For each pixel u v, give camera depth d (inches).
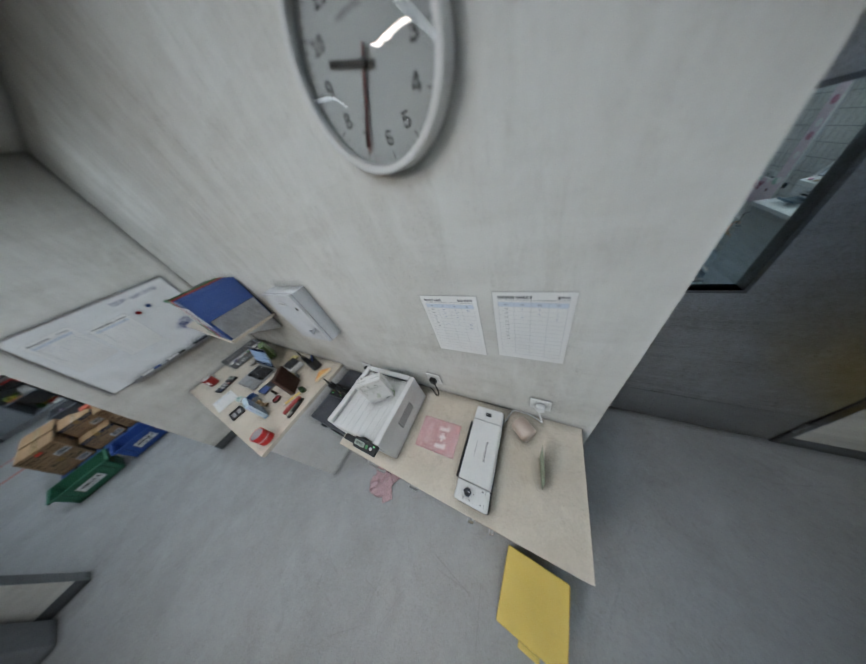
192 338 74.56
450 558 45.13
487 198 15.84
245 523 60.74
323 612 43.53
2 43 25.36
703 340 36.76
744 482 42.46
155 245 57.85
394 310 31.83
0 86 31.82
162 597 51.87
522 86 11.27
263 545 55.44
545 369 27.34
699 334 36.33
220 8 14.10
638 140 10.97
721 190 11.00
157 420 68.72
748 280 28.97
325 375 62.64
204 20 14.98
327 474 65.93
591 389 26.49
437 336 32.01
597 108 10.78
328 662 38.43
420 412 44.26
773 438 45.24
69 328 54.04
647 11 8.49
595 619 35.08
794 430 41.47
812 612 30.51
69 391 54.76
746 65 8.43
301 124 17.53
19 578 50.74
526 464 32.51
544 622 30.26
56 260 52.17
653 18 8.54
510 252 18.10
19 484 97.98
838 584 31.58
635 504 44.24
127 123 26.37
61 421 95.77
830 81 17.39
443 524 49.78
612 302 17.59
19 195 47.69
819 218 22.63
